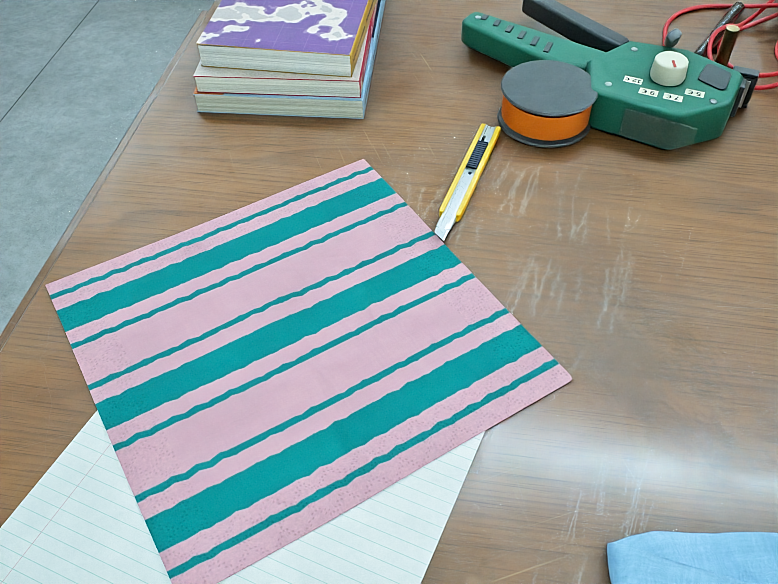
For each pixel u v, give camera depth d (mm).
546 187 580
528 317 496
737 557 383
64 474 425
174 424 444
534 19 730
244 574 386
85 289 516
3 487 421
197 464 427
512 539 397
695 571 362
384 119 641
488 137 613
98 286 518
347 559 391
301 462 427
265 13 652
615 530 399
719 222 552
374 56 696
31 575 387
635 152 607
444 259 530
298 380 463
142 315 500
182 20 2505
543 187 581
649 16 746
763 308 498
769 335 483
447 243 542
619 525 401
